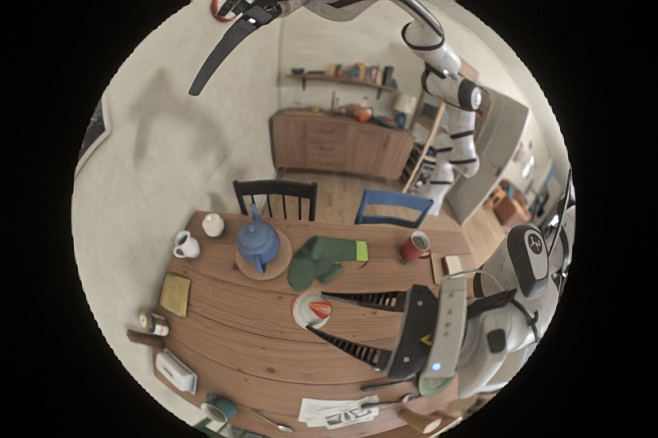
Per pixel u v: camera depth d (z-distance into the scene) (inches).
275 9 2.54
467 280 17.01
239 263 17.39
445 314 3.15
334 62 43.86
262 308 14.57
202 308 12.78
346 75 48.59
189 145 18.33
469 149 14.52
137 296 7.23
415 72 41.01
